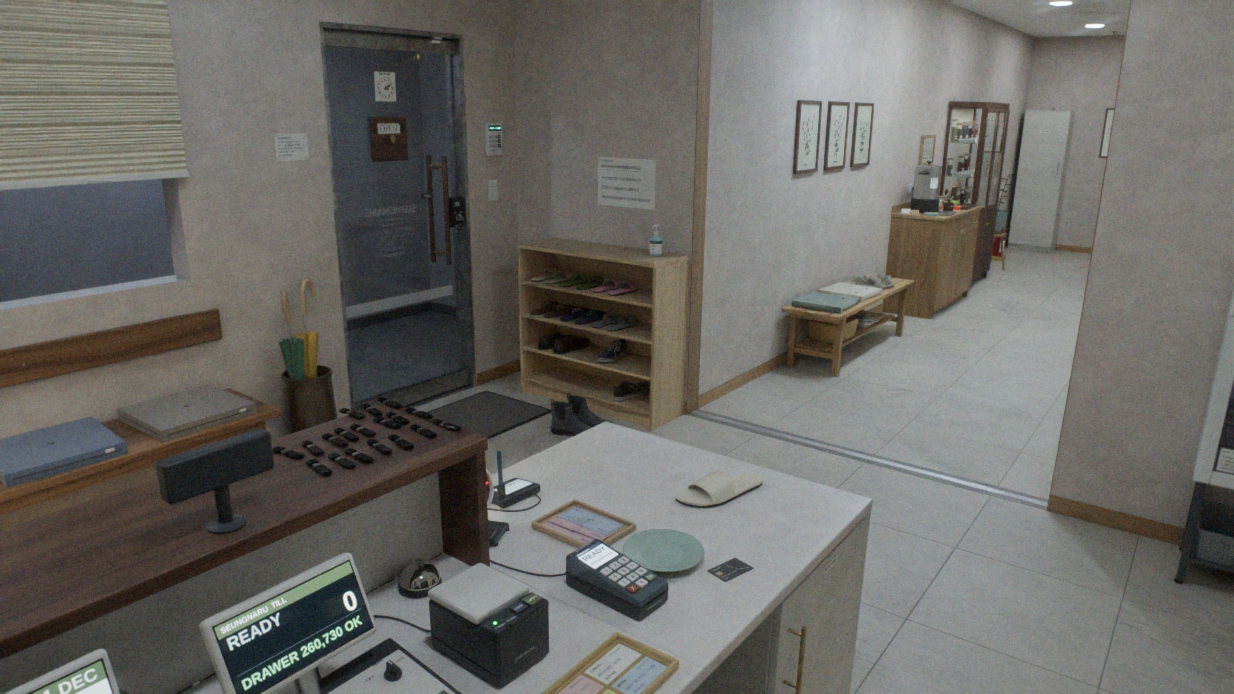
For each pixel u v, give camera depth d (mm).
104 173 3168
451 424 1643
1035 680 2460
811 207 5508
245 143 3629
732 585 1623
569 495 1998
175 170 3387
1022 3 7054
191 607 1292
